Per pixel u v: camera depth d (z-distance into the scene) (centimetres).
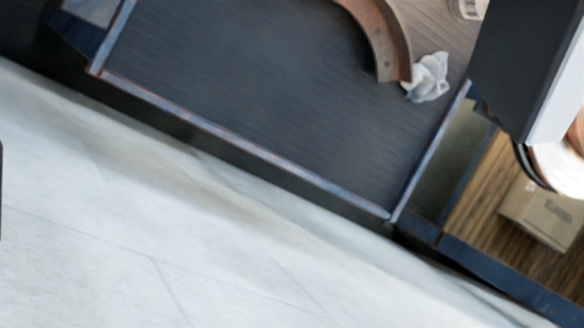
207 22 69.6
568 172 95.8
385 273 114.3
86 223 50.8
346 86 79.7
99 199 60.3
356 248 128.4
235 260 64.8
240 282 57.5
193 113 71.3
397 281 112.3
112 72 66.4
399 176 87.3
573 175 96.5
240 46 72.1
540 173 93.6
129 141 108.8
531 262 191.8
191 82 70.7
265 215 107.0
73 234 46.6
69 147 77.0
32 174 56.6
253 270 64.6
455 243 168.6
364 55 79.6
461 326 100.0
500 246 183.9
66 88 138.0
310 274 77.9
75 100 125.5
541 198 172.7
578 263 202.0
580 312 133.4
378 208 85.7
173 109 69.3
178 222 68.1
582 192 98.5
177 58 69.3
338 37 77.3
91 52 69.3
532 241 189.4
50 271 37.9
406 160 87.1
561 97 10.6
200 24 69.4
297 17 74.1
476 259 160.9
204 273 54.4
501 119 11.7
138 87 67.1
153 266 49.0
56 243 42.9
